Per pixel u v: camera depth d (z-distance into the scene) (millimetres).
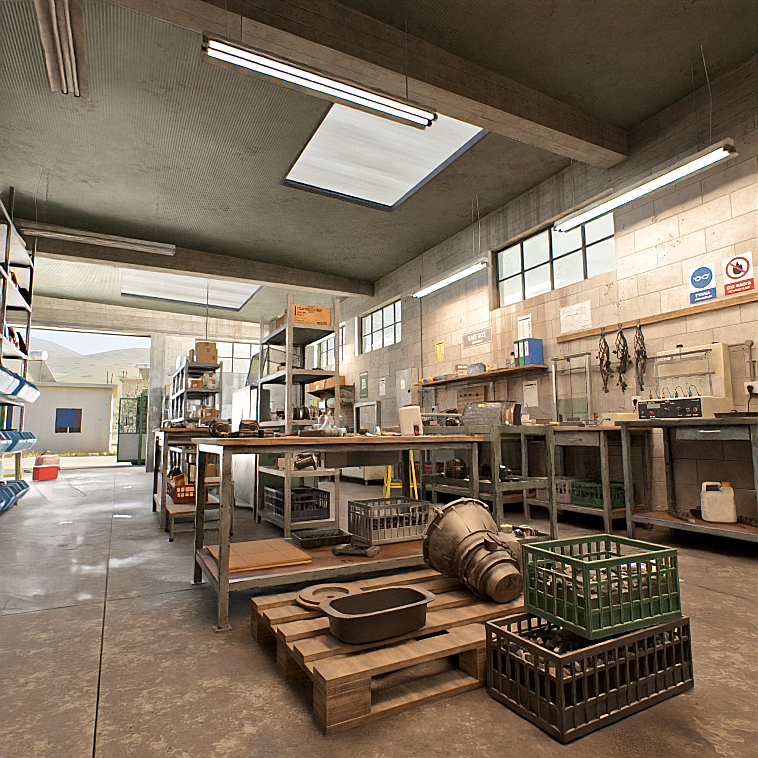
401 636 1703
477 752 1295
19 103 4409
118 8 3405
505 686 1521
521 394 5678
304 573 2307
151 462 11220
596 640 1615
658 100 4190
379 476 8011
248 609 2366
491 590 1948
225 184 5743
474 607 1952
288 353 4034
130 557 3392
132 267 7485
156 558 3359
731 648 1902
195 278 9431
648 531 4139
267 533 4177
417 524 2987
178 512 3924
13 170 5539
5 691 1623
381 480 8585
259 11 3058
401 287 8251
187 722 1440
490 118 4001
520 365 5392
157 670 1760
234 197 6048
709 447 3850
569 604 1514
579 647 1585
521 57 3757
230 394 12154
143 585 2757
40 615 2308
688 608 2335
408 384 7639
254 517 4863
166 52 3788
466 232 6731
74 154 5195
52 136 4888
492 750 1303
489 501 6017
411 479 6568
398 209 6263
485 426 2913
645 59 3750
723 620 2183
